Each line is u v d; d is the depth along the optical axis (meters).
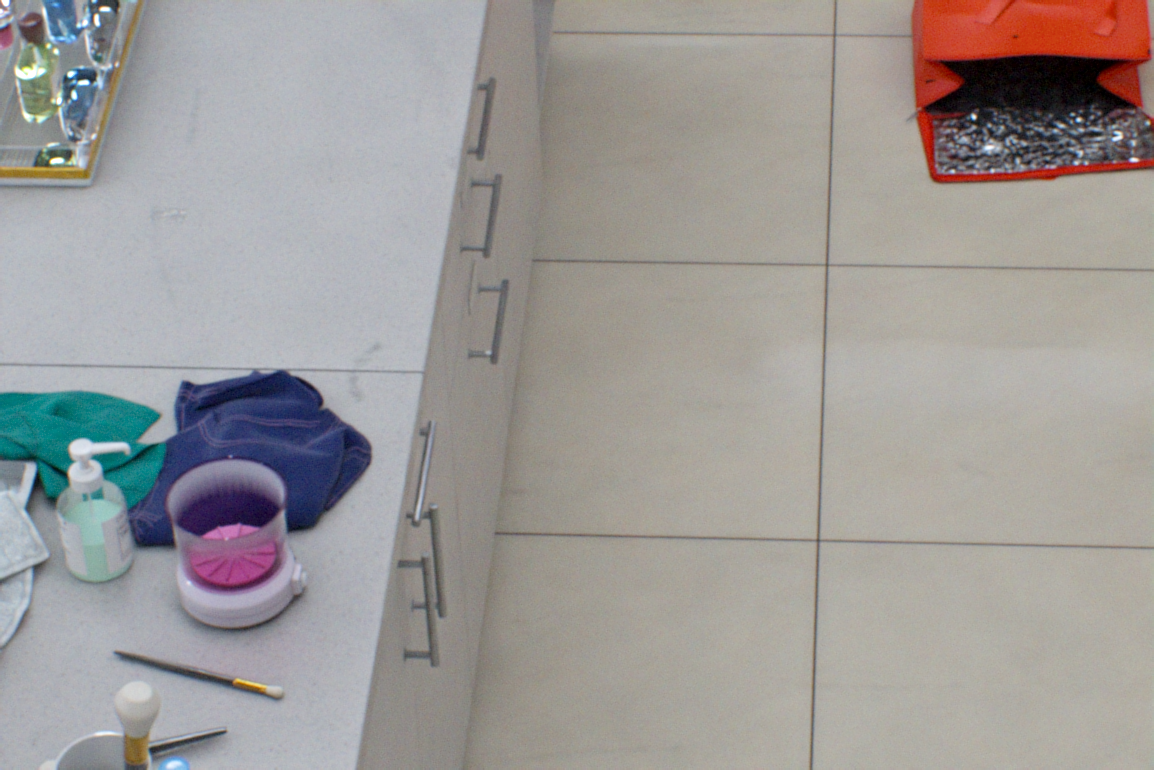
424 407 3.792
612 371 4.947
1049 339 4.967
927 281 5.081
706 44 5.576
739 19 5.628
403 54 3.943
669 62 5.540
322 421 3.424
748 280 5.098
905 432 4.821
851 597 4.569
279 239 3.683
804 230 5.186
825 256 5.136
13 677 3.184
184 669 3.173
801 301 5.055
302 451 3.369
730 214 5.224
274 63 3.939
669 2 5.673
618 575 4.618
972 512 4.689
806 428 4.836
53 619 3.242
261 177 3.770
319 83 3.905
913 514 4.690
